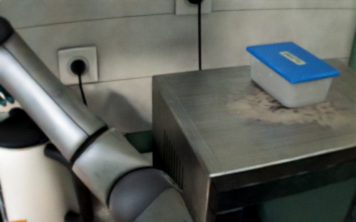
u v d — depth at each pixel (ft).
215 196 1.739
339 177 1.955
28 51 1.734
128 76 3.023
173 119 2.259
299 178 1.847
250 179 1.787
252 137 2.066
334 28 3.385
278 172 1.833
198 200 1.994
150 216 1.232
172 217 1.214
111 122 3.177
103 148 1.597
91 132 1.635
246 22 3.095
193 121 2.185
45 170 2.004
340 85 2.634
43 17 2.595
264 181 1.780
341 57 3.578
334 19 3.337
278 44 2.623
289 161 1.915
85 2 2.638
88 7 2.663
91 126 1.649
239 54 3.223
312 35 3.350
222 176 1.820
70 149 1.627
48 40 2.688
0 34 1.714
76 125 1.635
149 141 3.407
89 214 2.043
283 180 1.815
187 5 2.847
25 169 1.942
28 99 1.660
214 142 2.019
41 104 1.648
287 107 2.347
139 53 2.956
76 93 2.958
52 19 2.623
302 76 2.210
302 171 1.841
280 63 2.351
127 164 1.602
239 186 1.747
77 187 1.943
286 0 3.100
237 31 3.112
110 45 2.854
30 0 2.506
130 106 3.158
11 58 1.674
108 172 1.590
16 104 2.844
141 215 1.307
